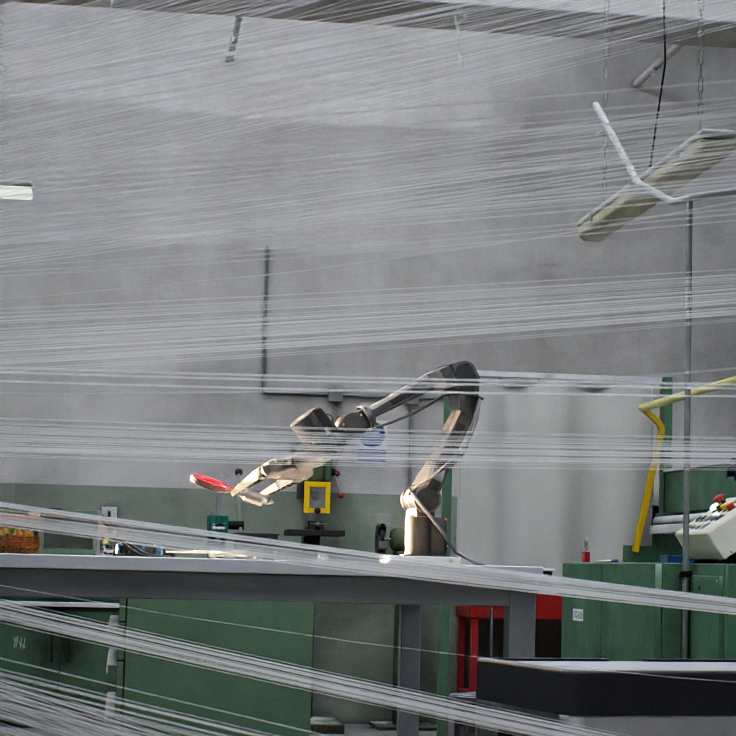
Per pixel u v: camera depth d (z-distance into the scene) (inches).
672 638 211.29
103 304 408.64
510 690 92.15
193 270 412.13
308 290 415.25
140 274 410.42
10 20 412.05
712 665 97.39
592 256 425.12
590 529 341.95
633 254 426.51
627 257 426.25
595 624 237.46
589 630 240.37
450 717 69.34
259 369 411.97
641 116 430.08
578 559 340.04
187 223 412.99
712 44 340.33
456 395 157.03
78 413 405.53
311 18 330.36
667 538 334.37
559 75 428.33
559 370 421.38
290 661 187.70
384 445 414.10
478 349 419.27
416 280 418.88
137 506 405.29
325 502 388.85
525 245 423.19
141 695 185.33
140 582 119.63
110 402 406.72
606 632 231.93
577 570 247.96
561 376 342.26
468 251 421.21
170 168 413.69
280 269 414.85
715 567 204.18
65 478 403.76
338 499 411.52
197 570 119.77
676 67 432.45
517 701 91.31
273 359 412.62
